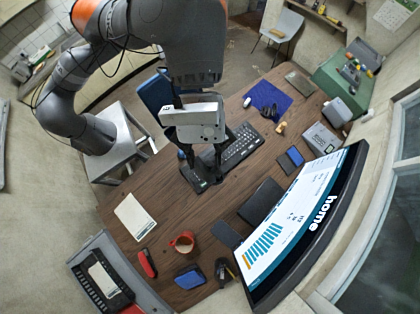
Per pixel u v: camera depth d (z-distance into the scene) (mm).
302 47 1658
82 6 179
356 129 675
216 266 480
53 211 680
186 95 228
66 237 649
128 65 1584
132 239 563
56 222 649
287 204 431
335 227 208
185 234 509
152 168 671
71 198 943
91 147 632
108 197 622
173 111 193
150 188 642
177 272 508
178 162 681
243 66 1866
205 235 579
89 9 185
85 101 1469
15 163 538
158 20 130
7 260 242
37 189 639
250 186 645
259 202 609
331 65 784
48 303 272
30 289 251
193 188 644
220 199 629
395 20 526
